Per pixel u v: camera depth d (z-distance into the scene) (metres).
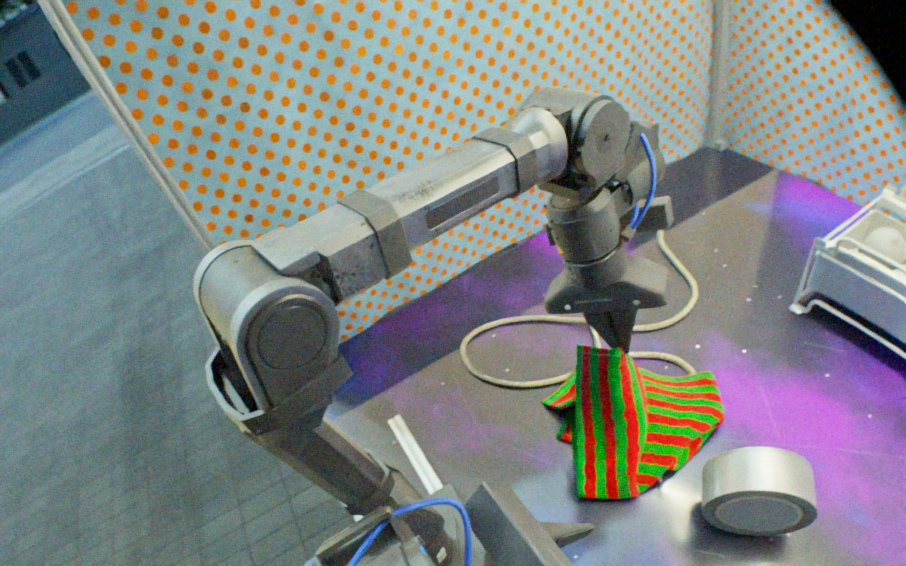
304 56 0.619
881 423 0.539
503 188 0.327
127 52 0.525
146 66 0.544
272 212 0.727
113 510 2.079
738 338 0.683
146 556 1.867
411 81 0.695
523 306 0.852
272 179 0.695
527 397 0.726
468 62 0.714
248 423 0.285
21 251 5.044
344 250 0.278
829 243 0.592
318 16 0.590
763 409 0.604
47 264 4.430
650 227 0.461
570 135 0.338
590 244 0.418
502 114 0.790
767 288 0.724
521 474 0.649
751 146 0.932
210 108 0.605
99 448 2.383
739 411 0.613
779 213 0.819
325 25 0.600
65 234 4.846
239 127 0.633
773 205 0.837
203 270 0.291
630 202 0.420
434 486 0.655
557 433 0.668
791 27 0.706
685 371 0.675
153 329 2.967
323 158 0.717
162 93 0.571
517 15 0.689
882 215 0.631
